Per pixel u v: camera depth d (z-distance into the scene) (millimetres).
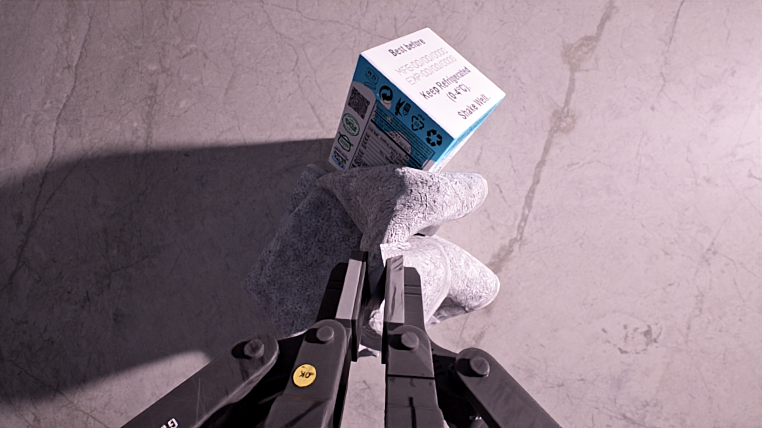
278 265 216
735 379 205
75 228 275
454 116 132
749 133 206
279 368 79
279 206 250
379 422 237
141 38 269
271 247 218
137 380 265
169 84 265
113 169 271
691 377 209
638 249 214
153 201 265
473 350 80
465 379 73
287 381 78
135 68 269
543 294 222
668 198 212
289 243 213
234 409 83
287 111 250
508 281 225
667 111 213
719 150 208
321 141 246
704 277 209
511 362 224
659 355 212
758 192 205
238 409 83
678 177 212
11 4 288
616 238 216
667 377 211
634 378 213
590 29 220
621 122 217
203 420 64
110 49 273
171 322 261
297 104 249
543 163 223
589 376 217
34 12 284
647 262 213
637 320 214
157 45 267
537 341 222
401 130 141
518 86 226
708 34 210
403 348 80
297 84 249
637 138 215
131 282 267
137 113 268
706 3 211
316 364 75
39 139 282
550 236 222
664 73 214
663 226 212
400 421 60
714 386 207
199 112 260
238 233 254
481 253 228
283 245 214
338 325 85
